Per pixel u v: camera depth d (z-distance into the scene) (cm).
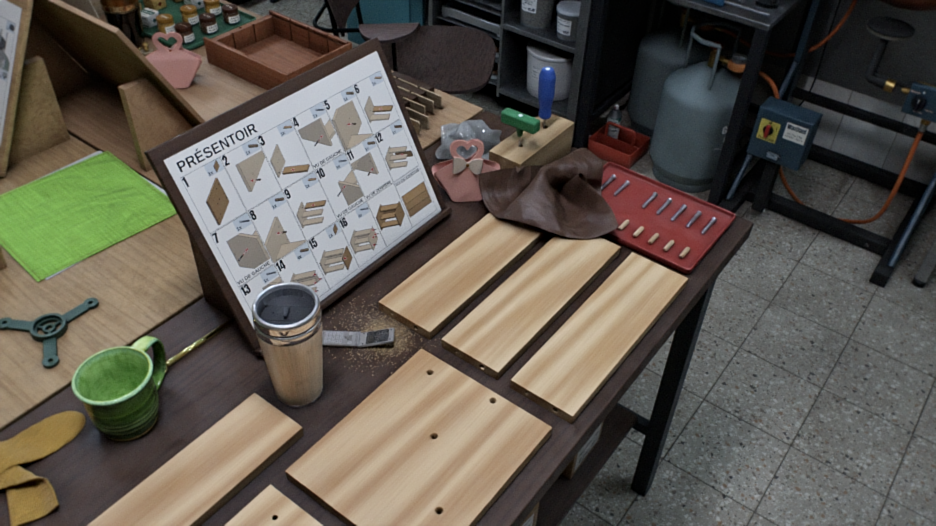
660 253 140.0
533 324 123.8
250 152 117.0
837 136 317.4
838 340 246.4
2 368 115.7
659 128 294.0
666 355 239.0
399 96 137.5
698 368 235.6
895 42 286.8
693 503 201.4
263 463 103.7
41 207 143.4
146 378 103.1
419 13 331.9
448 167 145.6
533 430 108.7
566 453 108.3
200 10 206.4
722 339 245.1
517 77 335.4
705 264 138.9
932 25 276.8
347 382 116.1
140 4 201.0
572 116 311.0
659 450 190.6
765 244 280.4
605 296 129.2
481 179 145.6
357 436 106.9
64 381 114.3
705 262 139.3
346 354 120.2
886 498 204.8
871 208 298.7
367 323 125.2
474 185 148.1
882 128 305.3
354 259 130.8
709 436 217.3
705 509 200.3
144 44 183.5
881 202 301.9
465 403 111.8
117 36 133.3
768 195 282.0
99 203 144.9
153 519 96.7
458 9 332.9
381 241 134.9
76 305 125.7
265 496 99.6
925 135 277.0
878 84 236.5
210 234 112.6
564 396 113.4
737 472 208.9
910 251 280.5
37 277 129.9
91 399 106.3
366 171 132.4
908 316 255.6
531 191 140.9
